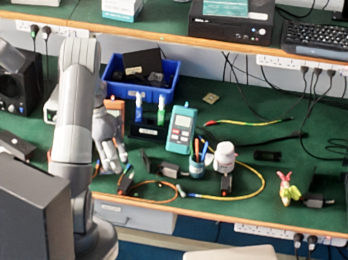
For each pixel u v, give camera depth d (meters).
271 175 2.450
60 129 1.820
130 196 2.340
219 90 2.856
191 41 2.464
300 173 2.463
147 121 2.594
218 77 2.969
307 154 2.548
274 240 3.086
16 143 2.474
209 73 2.967
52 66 2.946
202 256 2.448
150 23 2.542
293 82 2.911
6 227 1.616
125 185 2.339
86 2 2.647
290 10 2.659
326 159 2.521
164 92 2.727
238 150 2.556
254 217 2.280
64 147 1.798
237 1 2.518
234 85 2.888
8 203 1.565
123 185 2.339
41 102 2.741
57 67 2.942
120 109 2.518
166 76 2.917
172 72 2.909
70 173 1.775
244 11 2.462
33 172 1.596
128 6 2.514
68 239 1.648
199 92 2.839
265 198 2.355
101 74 2.914
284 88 2.934
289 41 2.440
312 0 2.716
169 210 2.302
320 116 2.737
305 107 2.782
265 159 2.513
